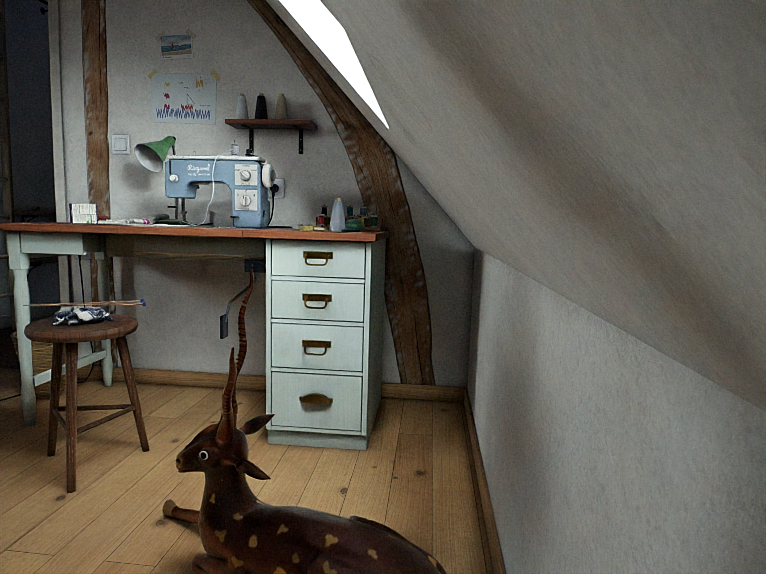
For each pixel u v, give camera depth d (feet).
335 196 7.471
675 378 1.269
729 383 0.994
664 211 0.671
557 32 0.567
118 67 7.512
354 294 5.681
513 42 0.695
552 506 2.403
